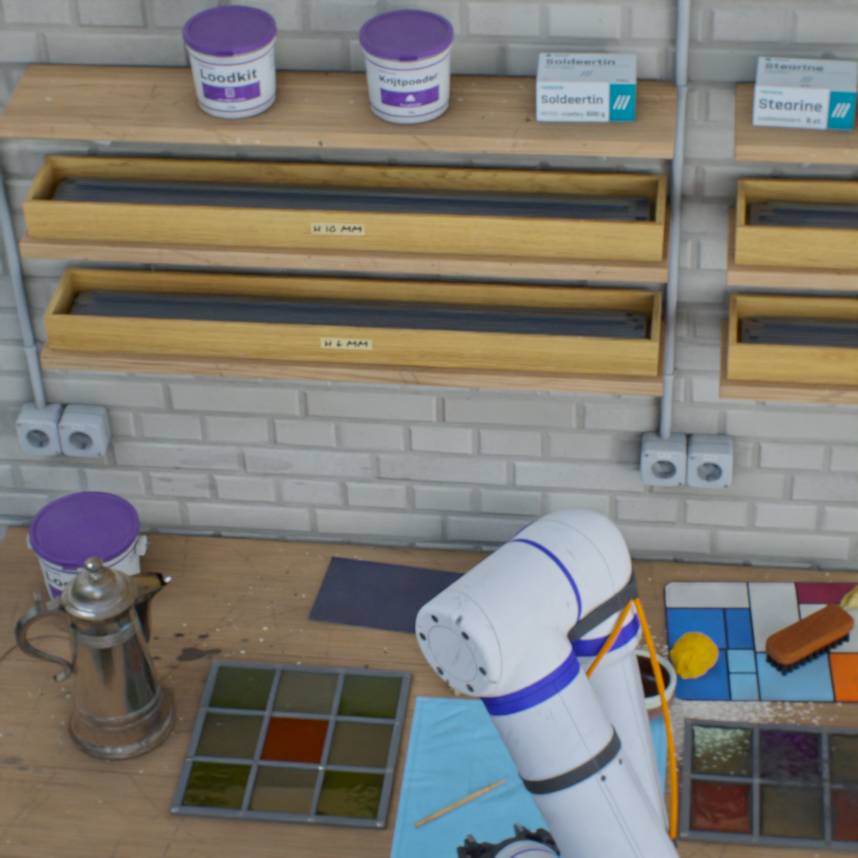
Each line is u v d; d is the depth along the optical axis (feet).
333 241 9.742
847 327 10.031
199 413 11.165
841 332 10.042
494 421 10.937
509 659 7.507
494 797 10.043
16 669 10.851
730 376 9.941
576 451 10.998
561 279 10.334
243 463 11.346
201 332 10.170
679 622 10.921
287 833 9.924
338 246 9.756
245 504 11.530
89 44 9.831
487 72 9.661
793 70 9.194
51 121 9.489
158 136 9.436
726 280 9.547
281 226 9.725
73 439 11.215
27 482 11.615
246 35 9.288
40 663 10.878
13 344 11.029
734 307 10.071
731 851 9.736
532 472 11.119
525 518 11.341
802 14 9.285
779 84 9.103
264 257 9.778
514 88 9.560
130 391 11.120
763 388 9.894
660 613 10.990
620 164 9.891
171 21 9.702
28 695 10.701
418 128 9.315
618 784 7.708
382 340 10.064
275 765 10.232
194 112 9.502
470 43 9.589
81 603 9.886
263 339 10.150
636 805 7.750
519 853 8.733
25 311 10.797
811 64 9.229
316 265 9.770
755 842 9.746
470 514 11.372
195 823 9.994
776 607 10.980
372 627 10.984
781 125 9.200
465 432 11.007
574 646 7.974
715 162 9.820
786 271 9.487
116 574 9.950
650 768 8.369
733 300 10.116
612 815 7.693
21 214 10.500
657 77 9.575
